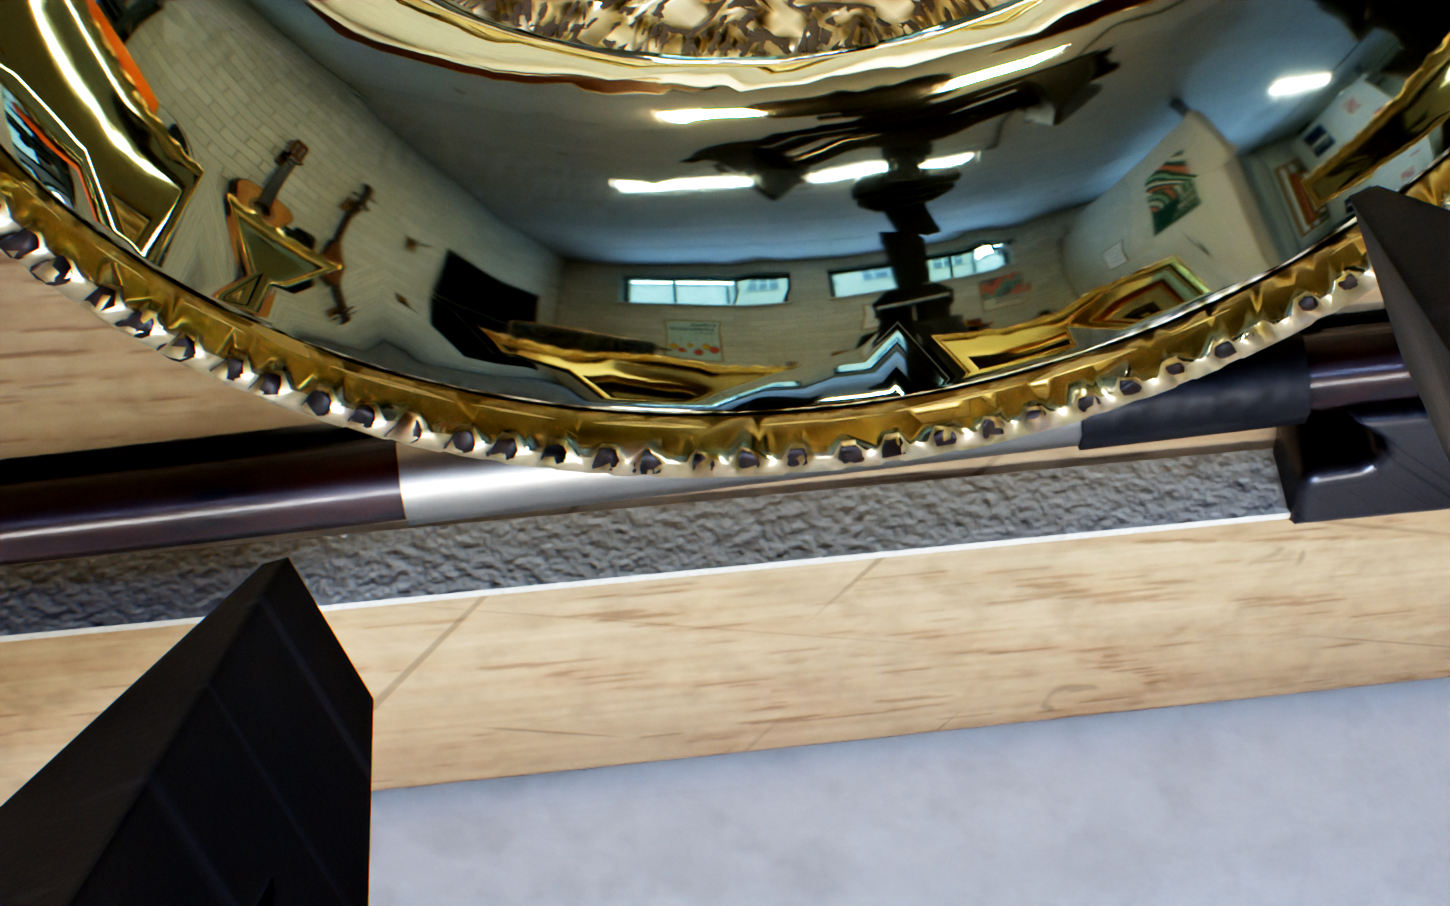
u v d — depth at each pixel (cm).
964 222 31.4
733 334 31.1
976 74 31.2
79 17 27.3
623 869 39.6
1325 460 35.9
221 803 15.9
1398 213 16.2
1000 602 38.7
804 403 31.1
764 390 31.0
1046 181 31.4
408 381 29.7
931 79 31.2
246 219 28.8
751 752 40.7
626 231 30.9
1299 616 40.0
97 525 33.2
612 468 30.6
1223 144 30.9
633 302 30.9
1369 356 34.9
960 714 40.5
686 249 31.1
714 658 38.6
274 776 16.5
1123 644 39.9
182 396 33.3
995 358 31.2
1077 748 41.1
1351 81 30.3
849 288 31.4
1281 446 36.4
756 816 40.2
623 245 30.9
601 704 38.9
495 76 30.1
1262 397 34.7
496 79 30.2
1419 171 29.9
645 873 39.6
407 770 39.3
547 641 37.7
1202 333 30.8
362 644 37.2
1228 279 30.8
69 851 14.9
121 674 36.8
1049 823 40.4
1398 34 30.0
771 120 31.1
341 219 29.5
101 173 27.6
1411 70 30.0
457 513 33.9
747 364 31.1
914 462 34.6
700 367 31.0
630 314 30.9
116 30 27.6
